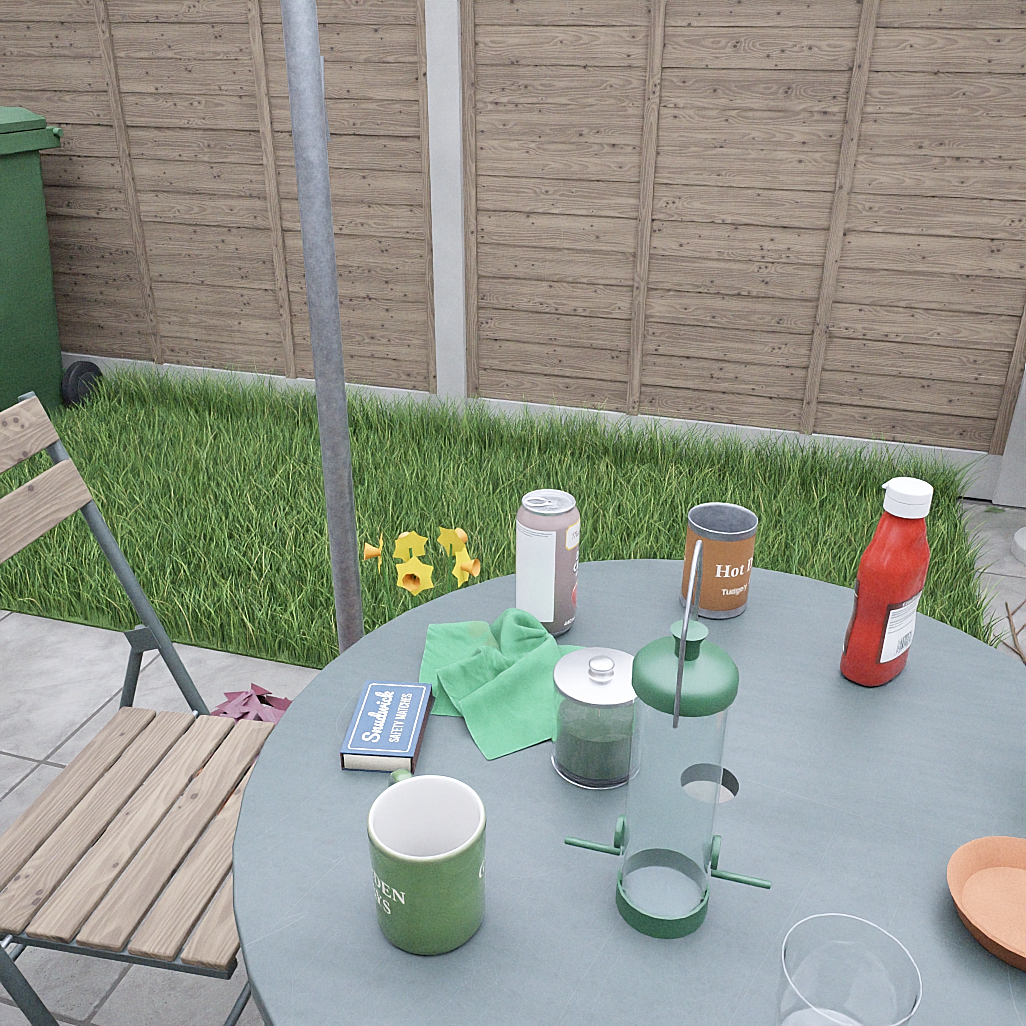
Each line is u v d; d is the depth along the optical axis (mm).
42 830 1147
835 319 2946
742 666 994
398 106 3041
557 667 830
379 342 3416
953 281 2806
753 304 2996
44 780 1877
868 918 712
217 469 3073
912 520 897
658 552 2555
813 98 2705
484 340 3301
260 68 3096
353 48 3003
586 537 2635
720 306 3027
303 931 699
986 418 2946
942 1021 639
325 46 3024
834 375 3019
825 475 2983
